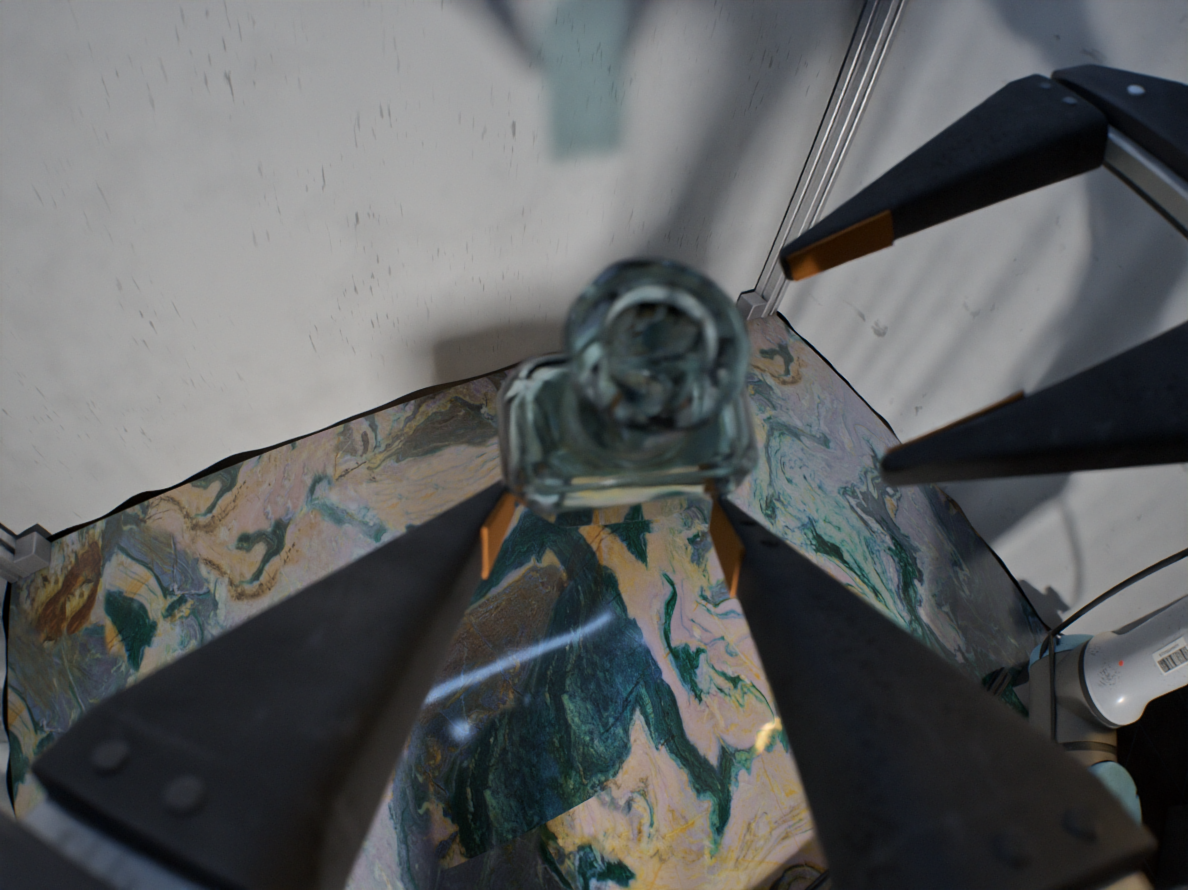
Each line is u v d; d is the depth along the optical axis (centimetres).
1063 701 29.5
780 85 52.5
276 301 43.6
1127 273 34.9
